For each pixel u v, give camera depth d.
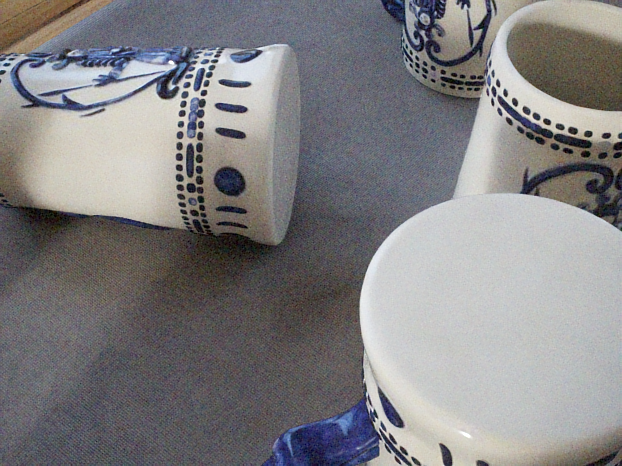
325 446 0.354
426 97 0.651
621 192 0.419
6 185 0.524
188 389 0.496
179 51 0.513
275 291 0.540
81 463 0.466
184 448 0.474
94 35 0.673
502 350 0.313
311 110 0.638
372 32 0.696
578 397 0.301
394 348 0.312
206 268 0.549
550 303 0.326
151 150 0.497
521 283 0.331
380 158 0.611
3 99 0.512
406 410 0.306
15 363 0.502
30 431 0.476
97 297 0.533
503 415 0.297
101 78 0.509
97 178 0.508
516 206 0.354
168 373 0.502
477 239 0.343
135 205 0.516
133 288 0.538
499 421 0.295
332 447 0.353
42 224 0.566
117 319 0.524
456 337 0.315
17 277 0.540
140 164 0.500
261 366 0.507
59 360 0.505
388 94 0.652
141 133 0.497
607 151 0.401
